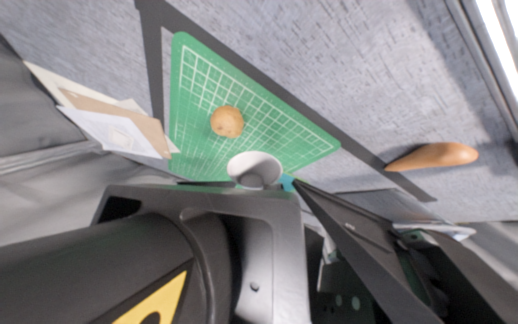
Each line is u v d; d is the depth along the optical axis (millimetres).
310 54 162
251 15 145
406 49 144
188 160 430
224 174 464
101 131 382
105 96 277
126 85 246
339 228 57
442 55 143
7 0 174
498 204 326
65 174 376
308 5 132
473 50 134
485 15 110
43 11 177
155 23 165
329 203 84
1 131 288
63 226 304
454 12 119
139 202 63
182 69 203
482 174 261
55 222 300
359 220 73
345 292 67
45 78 267
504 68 132
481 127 193
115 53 204
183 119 287
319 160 316
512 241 352
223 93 222
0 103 263
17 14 185
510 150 213
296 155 314
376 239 62
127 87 249
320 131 247
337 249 94
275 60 174
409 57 149
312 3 131
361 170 318
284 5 135
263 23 148
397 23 131
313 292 80
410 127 212
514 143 203
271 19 145
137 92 254
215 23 155
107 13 166
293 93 203
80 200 352
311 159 316
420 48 142
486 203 332
